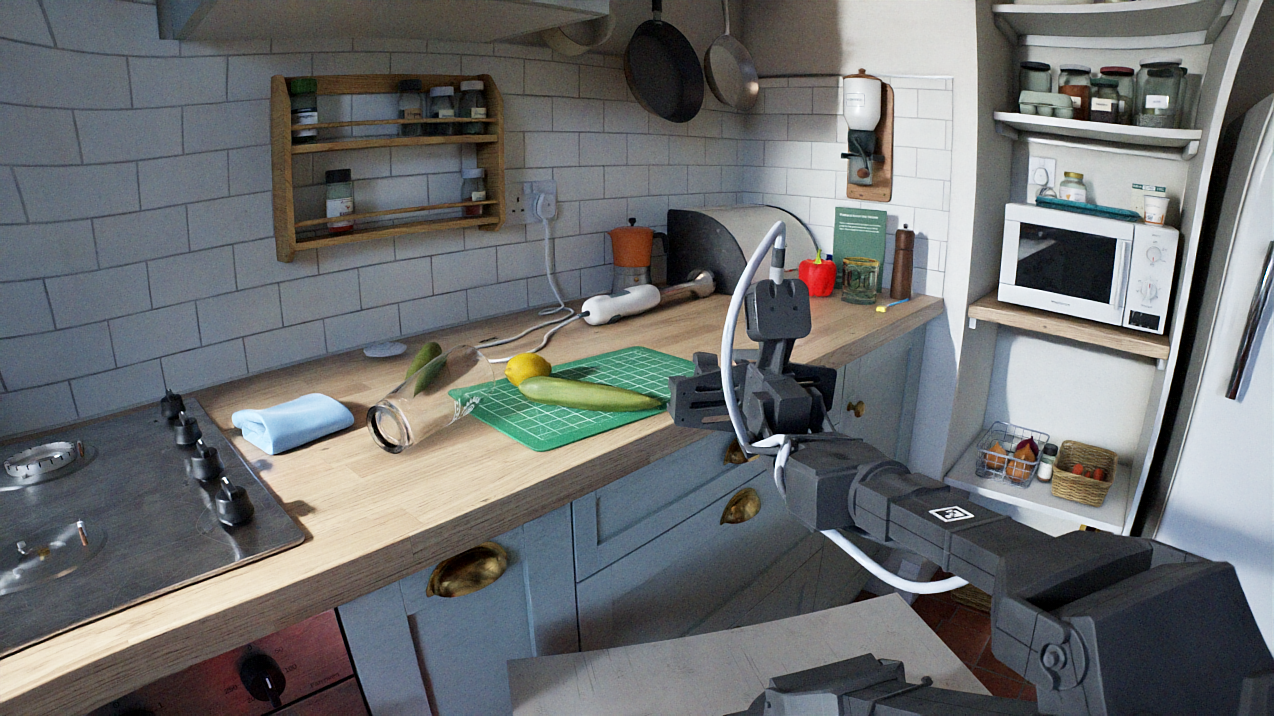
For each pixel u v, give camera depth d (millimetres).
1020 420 1914
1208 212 1347
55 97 659
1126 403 1652
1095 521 1408
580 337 1174
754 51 1746
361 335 1114
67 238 700
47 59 647
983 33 1373
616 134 1469
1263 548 1003
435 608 645
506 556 694
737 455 984
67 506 524
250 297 943
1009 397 1927
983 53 1385
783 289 518
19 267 666
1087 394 1739
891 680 408
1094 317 1360
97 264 737
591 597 820
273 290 972
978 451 1709
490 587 699
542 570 743
